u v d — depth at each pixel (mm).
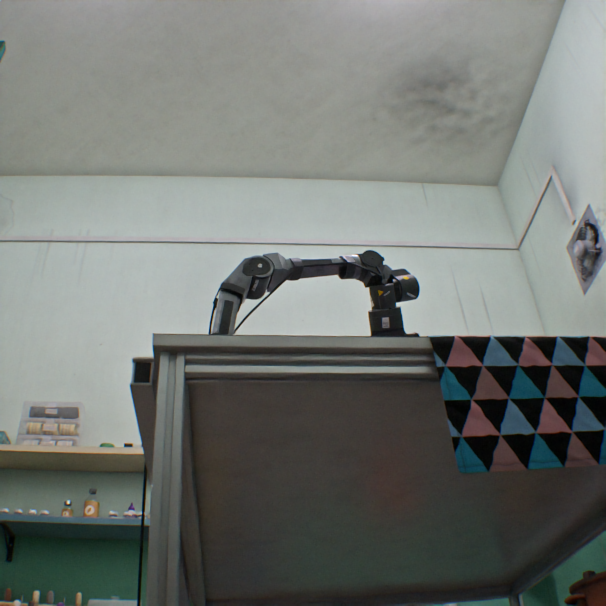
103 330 3323
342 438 1110
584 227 3072
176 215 3825
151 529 744
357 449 1145
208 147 3862
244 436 1087
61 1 3083
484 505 1401
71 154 3833
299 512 1362
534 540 1634
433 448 1161
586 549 2822
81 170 3932
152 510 758
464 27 3322
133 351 3265
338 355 909
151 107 3621
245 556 1576
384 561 1668
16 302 3377
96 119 3655
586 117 3062
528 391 879
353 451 1151
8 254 3560
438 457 1191
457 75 3552
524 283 3734
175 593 703
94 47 3303
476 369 893
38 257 3565
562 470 1286
